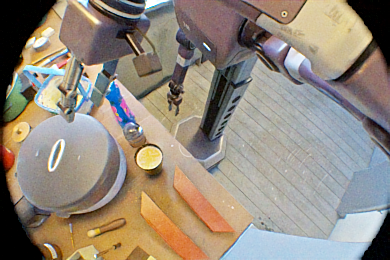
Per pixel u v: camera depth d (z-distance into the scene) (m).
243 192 1.508
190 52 0.852
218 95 0.943
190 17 0.475
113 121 0.659
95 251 0.464
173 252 0.508
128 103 0.699
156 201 0.564
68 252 0.461
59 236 0.475
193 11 0.447
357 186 1.477
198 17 0.445
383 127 0.103
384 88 0.082
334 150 1.816
